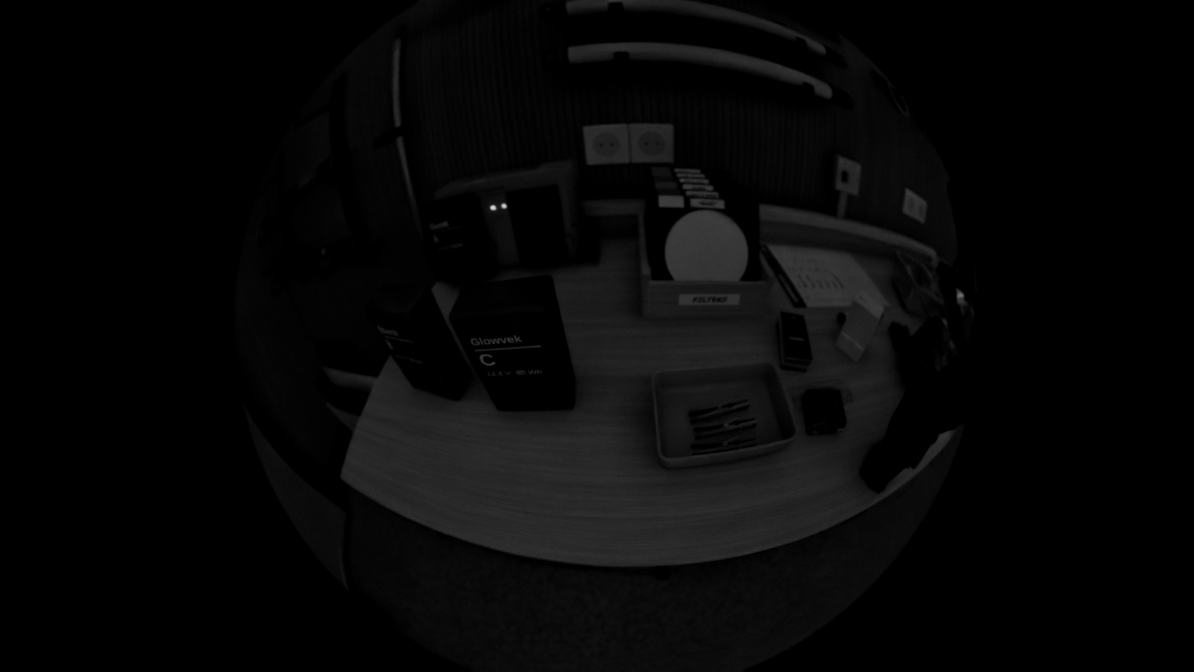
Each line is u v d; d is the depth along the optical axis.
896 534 0.478
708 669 0.337
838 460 0.253
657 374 0.345
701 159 0.544
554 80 0.445
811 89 0.310
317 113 0.258
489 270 0.592
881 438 0.249
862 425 0.275
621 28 0.355
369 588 0.499
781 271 0.529
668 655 0.479
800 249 0.591
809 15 0.161
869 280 0.498
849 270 0.527
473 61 0.392
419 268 0.758
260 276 0.552
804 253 0.578
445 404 0.365
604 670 0.428
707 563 0.811
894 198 0.471
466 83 0.430
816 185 0.529
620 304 0.488
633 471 0.293
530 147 0.547
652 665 0.438
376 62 0.300
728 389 0.351
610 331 0.446
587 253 0.603
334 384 1.115
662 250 0.429
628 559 0.221
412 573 0.711
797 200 0.566
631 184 0.597
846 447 0.261
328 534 0.562
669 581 0.777
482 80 0.431
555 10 0.272
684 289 0.421
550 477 0.293
